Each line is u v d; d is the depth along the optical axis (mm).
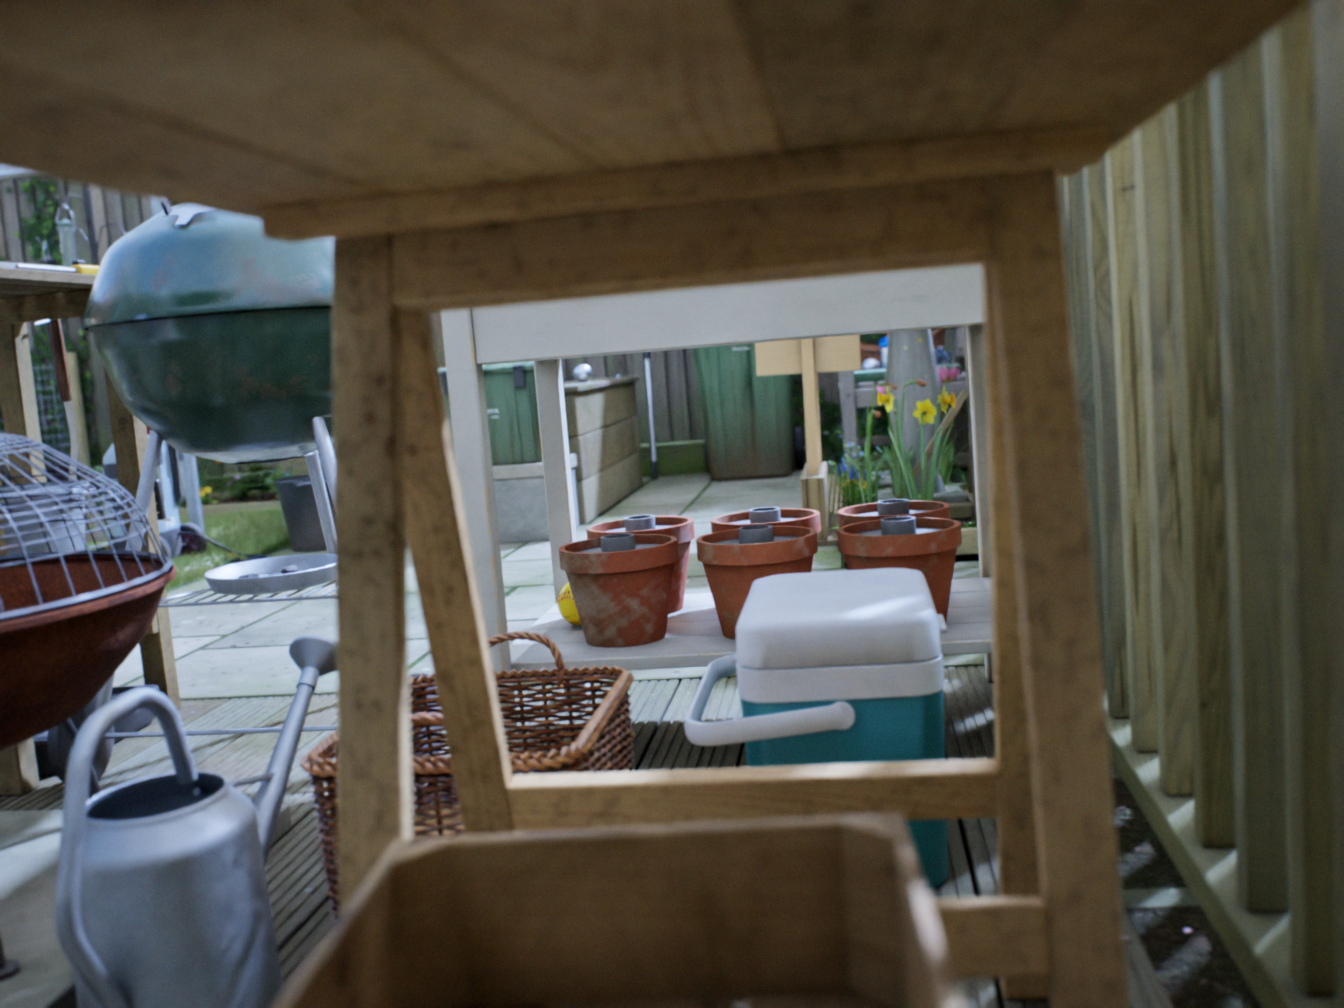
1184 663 1217
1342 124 642
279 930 1382
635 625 1810
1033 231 834
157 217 1893
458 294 889
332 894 1323
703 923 744
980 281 1599
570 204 815
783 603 1422
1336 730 708
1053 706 795
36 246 6575
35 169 636
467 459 1709
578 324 1674
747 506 4778
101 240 6544
